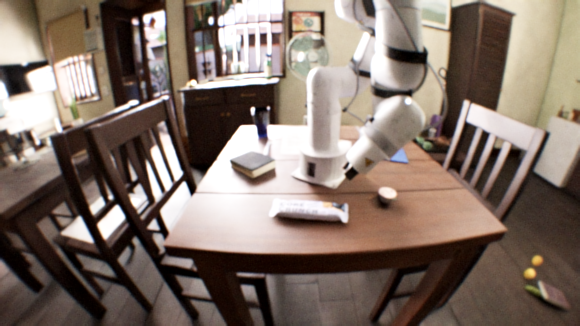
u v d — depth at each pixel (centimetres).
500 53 161.5
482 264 103.2
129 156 58.2
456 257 43.0
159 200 70.8
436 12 176.6
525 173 49.0
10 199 43.4
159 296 93.1
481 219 40.0
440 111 214.0
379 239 38.2
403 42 28.3
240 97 189.3
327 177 55.2
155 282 100.5
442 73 209.1
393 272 68.3
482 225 38.3
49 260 53.8
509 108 221.6
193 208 46.9
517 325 64.8
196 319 84.6
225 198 50.7
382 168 63.6
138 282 98.4
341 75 47.8
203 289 101.0
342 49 203.9
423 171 61.6
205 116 196.9
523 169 49.8
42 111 192.9
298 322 87.2
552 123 170.4
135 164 60.6
